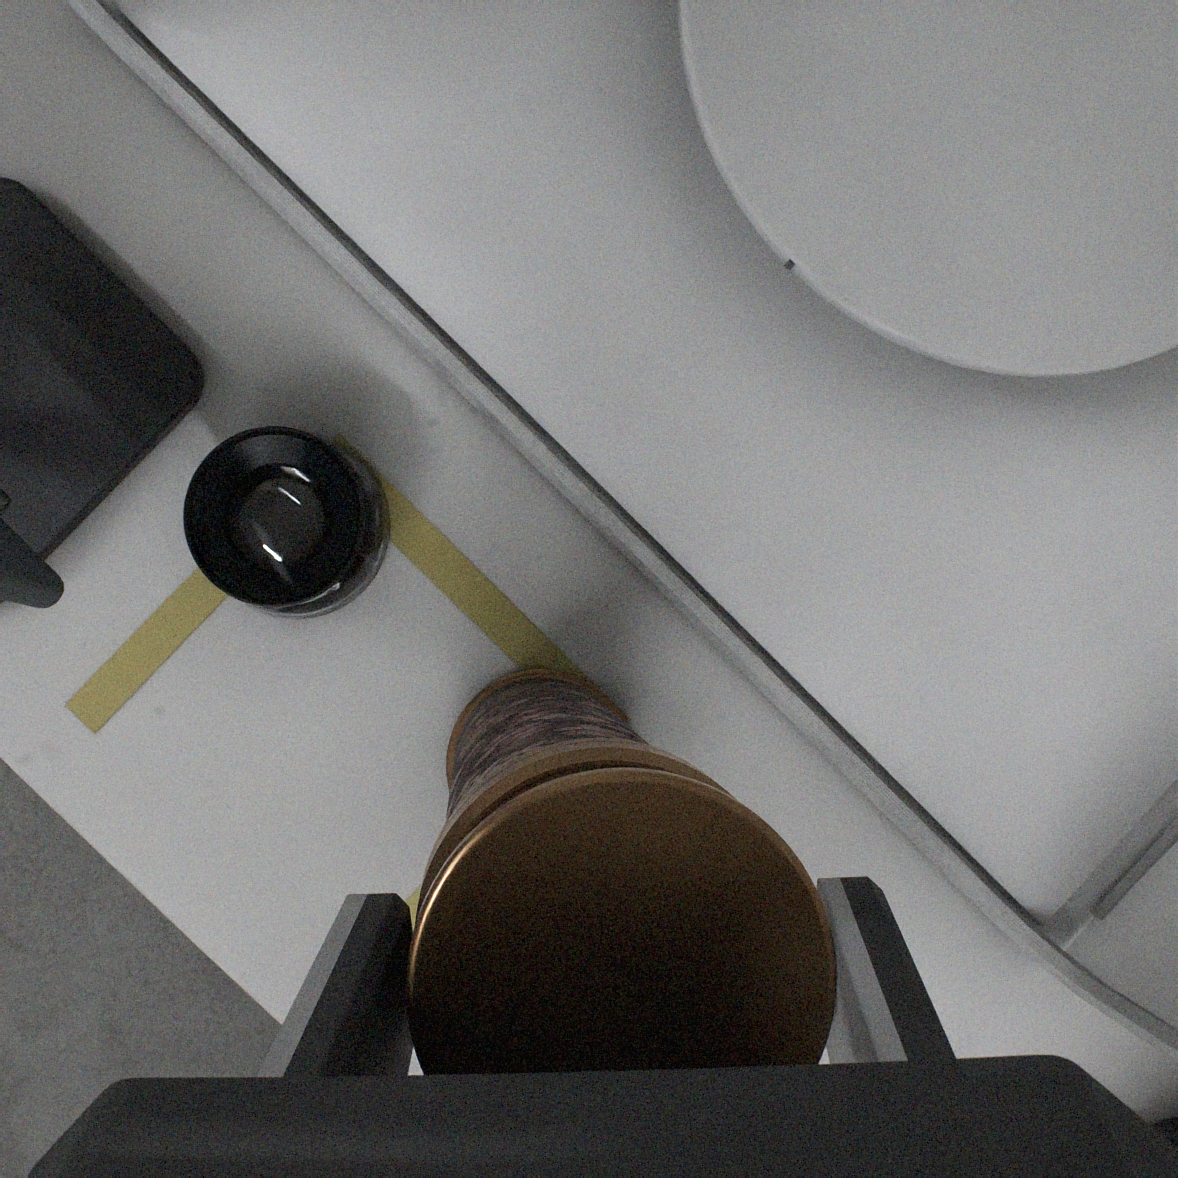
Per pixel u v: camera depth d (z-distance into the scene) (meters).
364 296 0.363
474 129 0.367
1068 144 0.340
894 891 0.383
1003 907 0.377
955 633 0.380
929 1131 0.106
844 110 0.335
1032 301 0.340
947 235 0.338
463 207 0.367
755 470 0.374
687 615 0.372
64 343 0.352
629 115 0.370
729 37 0.332
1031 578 0.382
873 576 0.378
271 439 0.327
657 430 0.372
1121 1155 0.103
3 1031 1.118
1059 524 0.382
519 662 0.372
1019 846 0.382
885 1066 0.114
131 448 0.354
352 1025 0.147
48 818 1.119
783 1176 0.102
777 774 0.379
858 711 0.378
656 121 0.371
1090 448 0.383
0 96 0.358
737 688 0.378
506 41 0.367
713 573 0.374
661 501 0.372
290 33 0.362
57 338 0.352
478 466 0.371
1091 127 0.341
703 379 0.373
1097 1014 0.388
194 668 0.365
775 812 0.379
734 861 0.159
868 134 0.336
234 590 0.326
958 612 0.380
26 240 0.351
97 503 0.358
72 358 0.352
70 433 0.353
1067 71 0.340
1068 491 0.382
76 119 0.360
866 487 0.377
